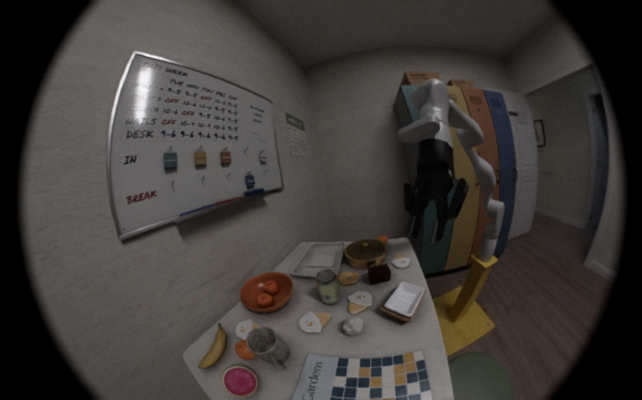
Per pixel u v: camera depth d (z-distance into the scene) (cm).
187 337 14.5
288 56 93.8
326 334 25.2
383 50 93.3
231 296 38.1
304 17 50.8
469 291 38.0
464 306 37.5
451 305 55.5
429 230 88.7
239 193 51.7
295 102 105.5
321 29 68.4
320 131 148.0
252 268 52.6
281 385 10.0
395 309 24.6
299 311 34.8
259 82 61.7
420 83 70.2
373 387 8.1
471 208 70.2
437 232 15.7
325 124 144.2
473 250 72.2
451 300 59.7
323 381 11.3
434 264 90.3
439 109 16.8
